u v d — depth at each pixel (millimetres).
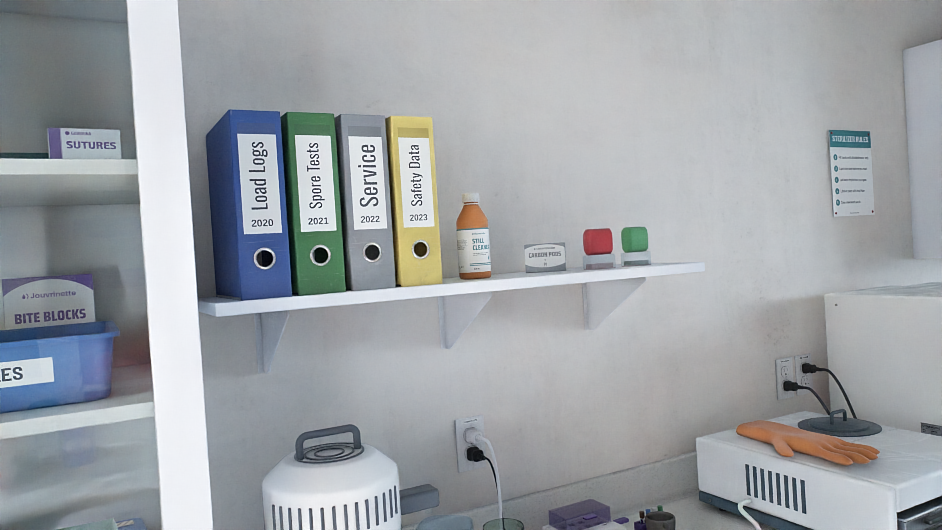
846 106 2191
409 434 1483
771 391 2008
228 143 1101
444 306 1513
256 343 1334
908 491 1344
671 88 1848
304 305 1118
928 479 1376
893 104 2306
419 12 1510
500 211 1597
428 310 1508
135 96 836
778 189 2037
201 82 1300
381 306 1458
